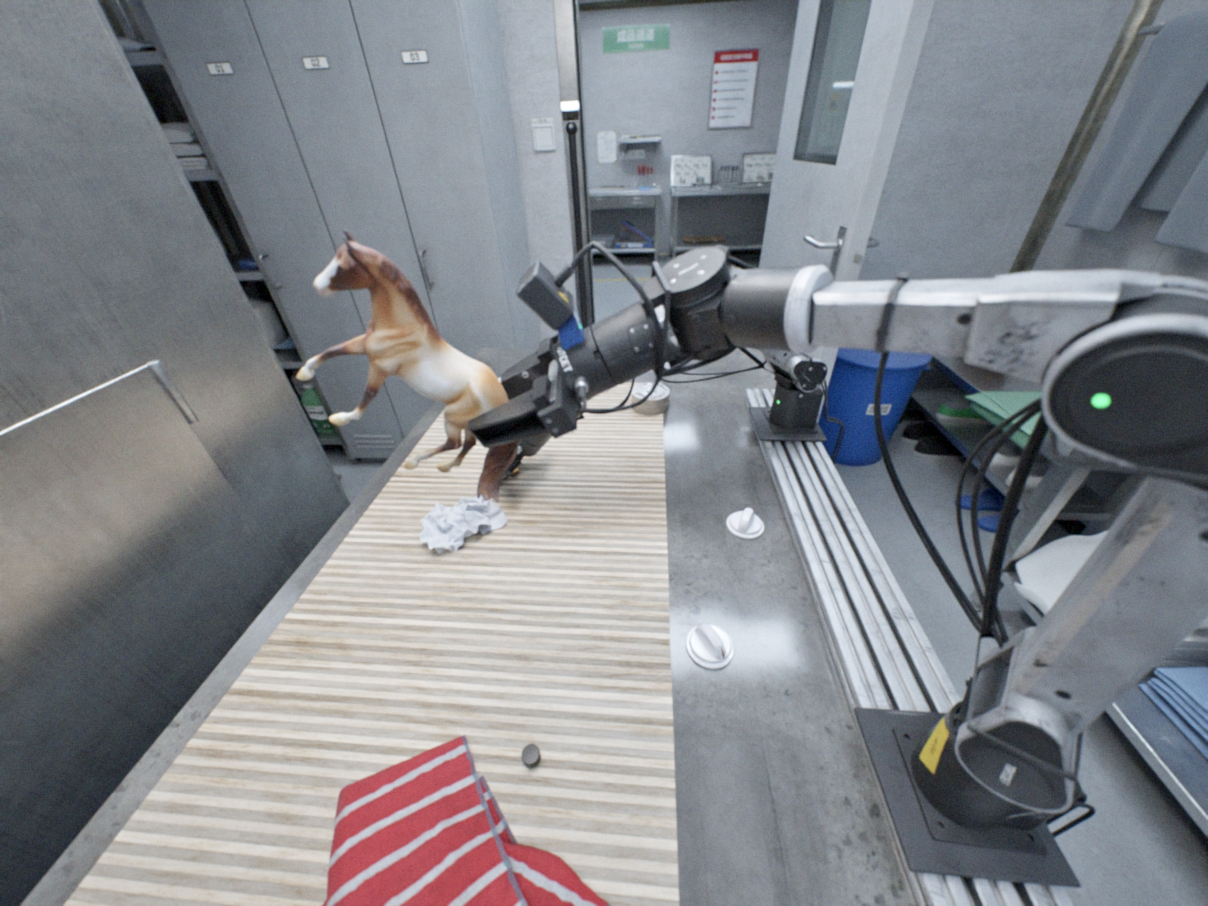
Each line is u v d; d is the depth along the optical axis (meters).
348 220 1.536
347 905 0.361
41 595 0.519
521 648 0.573
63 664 0.539
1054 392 0.207
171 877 0.403
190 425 0.730
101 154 0.607
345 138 1.397
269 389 0.884
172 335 0.701
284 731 0.501
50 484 0.526
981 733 0.312
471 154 1.400
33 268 0.510
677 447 0.930
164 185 0.687
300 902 0.387
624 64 4.726
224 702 0.530
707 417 1.024
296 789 0.455
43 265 0.518
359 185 1.471
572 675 0.542
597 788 0.447
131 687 0.611
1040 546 1.635
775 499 0.788
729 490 0.813
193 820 0.437
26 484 0.505
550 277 0.352
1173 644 0.235
